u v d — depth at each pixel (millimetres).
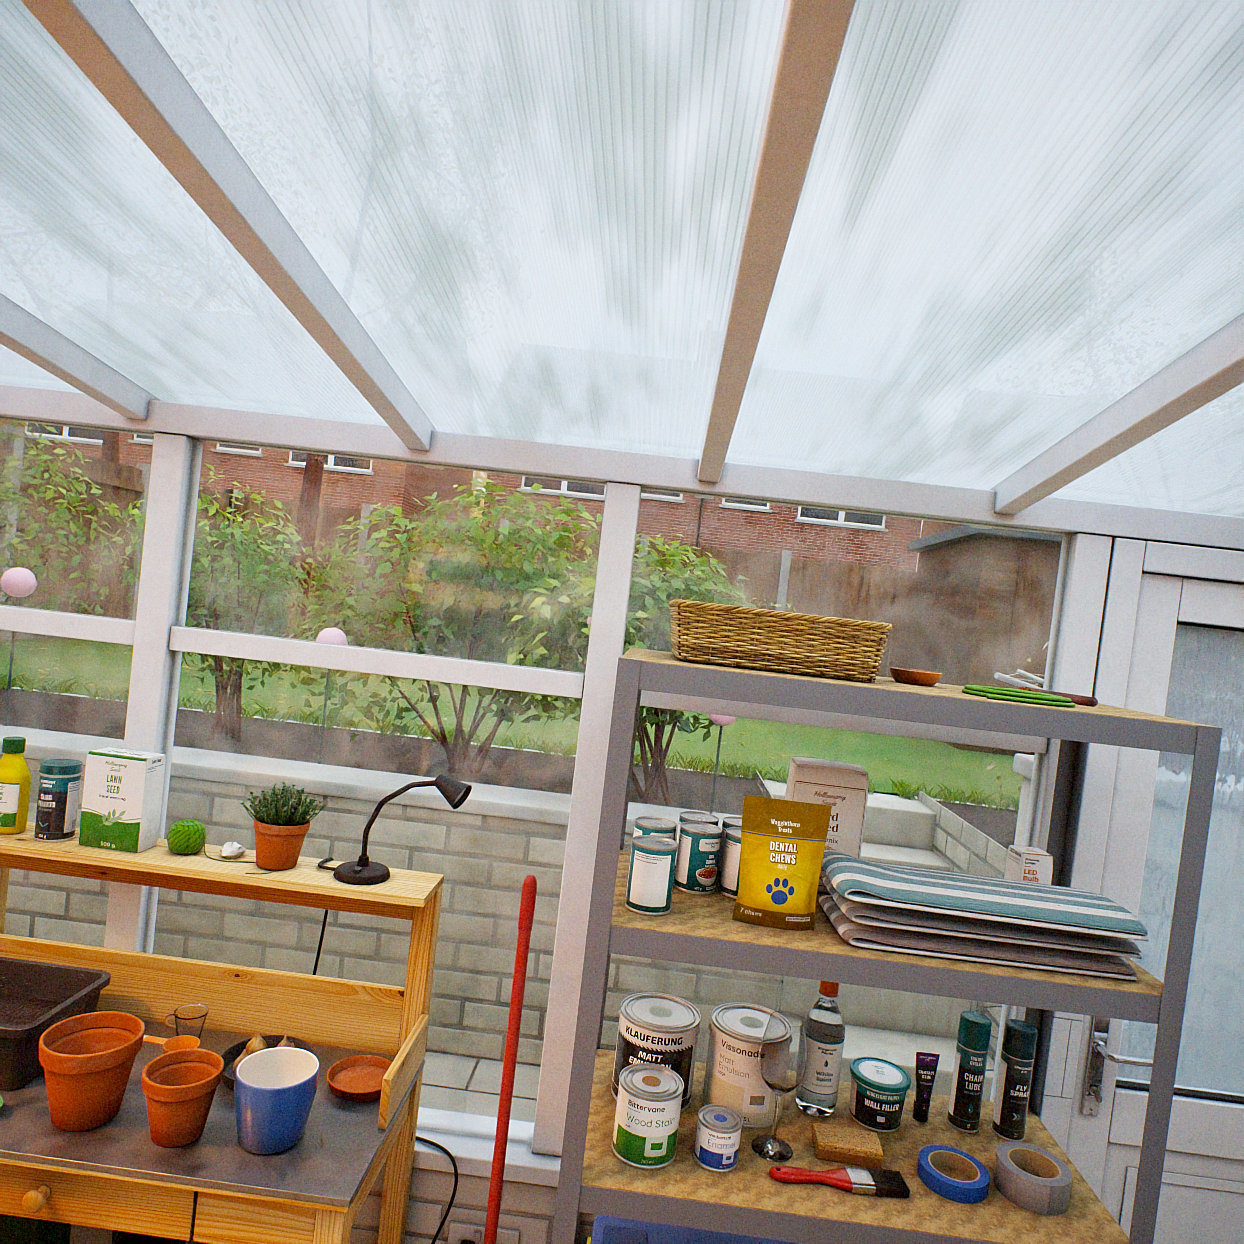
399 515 3823
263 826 1642
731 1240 1568
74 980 1670
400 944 3351
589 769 1783
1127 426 1248
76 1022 1468
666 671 1308
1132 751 1750
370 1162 1396
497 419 1773
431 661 1801
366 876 1641
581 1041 1325
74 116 921
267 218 1014
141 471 8735
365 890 1611
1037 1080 1700
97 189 1088
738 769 4705
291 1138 1397
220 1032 1729
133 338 1527
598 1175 1357
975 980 1301
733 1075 1537
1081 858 1741
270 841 1645
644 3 709
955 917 1361
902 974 1305
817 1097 1586
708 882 1517
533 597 3705
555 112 827
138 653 1816
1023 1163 1480
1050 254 985
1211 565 1717
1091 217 887
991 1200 1406
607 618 1774
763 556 10310
